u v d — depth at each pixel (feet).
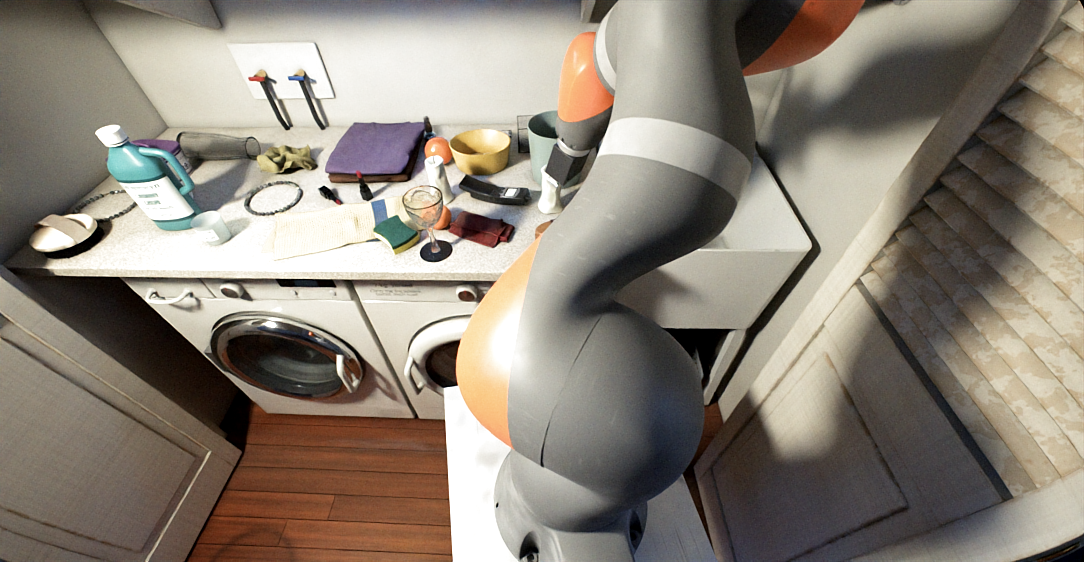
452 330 3.800
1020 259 1.600
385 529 4.670
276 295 3.719
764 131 4.398
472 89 4.309
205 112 4.606
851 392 2.441
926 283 1.970
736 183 1.179
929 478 1.932
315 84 4.293
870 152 2.928
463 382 1.345
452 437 2.498
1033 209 1.529
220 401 5.538
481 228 3.313
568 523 1.629
